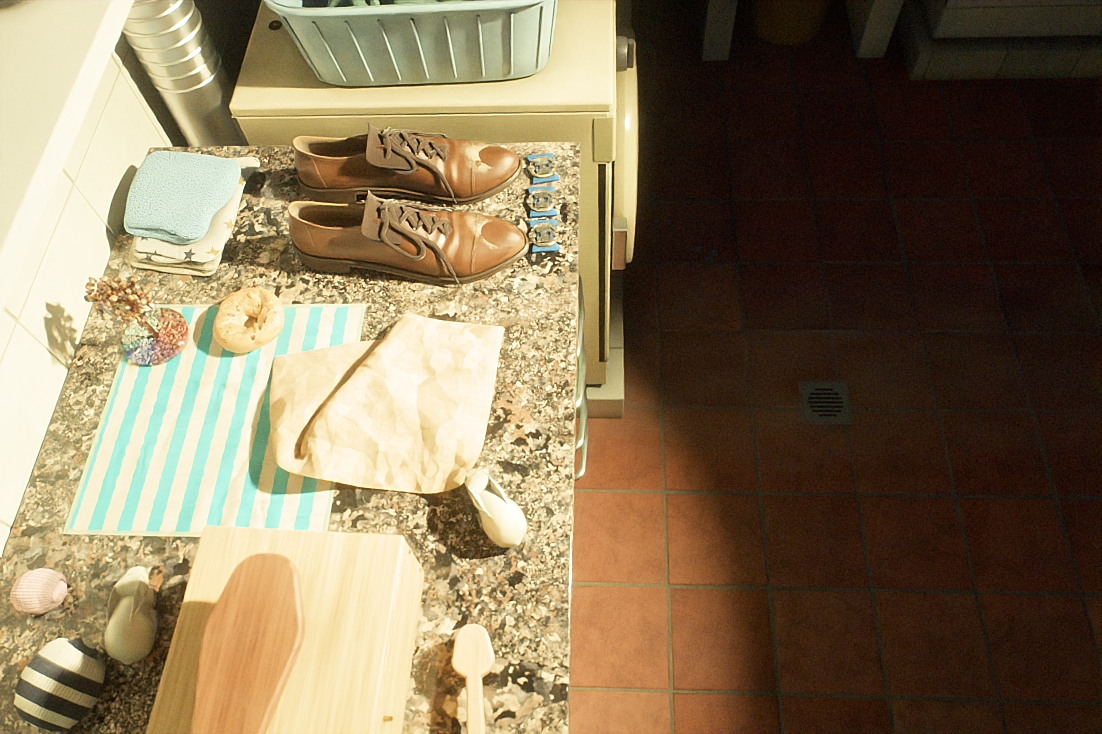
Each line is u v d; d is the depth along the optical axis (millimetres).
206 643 699
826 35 2607
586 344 1760
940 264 2165
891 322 2088
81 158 1093
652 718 1668
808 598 1767
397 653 794
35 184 602
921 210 2255
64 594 906
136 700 861
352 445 968
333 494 962
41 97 642
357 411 986
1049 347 2030
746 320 2111
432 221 1080
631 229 1559
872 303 2118
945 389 1989
